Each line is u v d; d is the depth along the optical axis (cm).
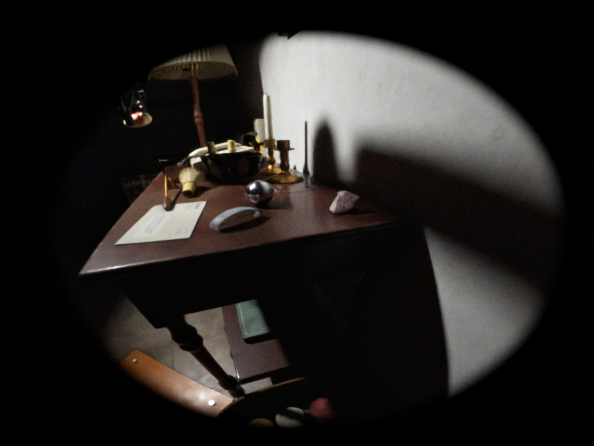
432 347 37.0
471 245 27.0
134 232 27.9
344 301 67.5
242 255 26.8
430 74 24.2
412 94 28.0
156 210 35.9
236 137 119.9
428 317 36.7
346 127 44.2
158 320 28.5
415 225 35.0
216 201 40.5
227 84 146.8
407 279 39.7
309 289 98.6
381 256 38.7
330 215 34.0
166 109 210.2
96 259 21.9
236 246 25.0
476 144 22.9
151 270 22.1
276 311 70.7
